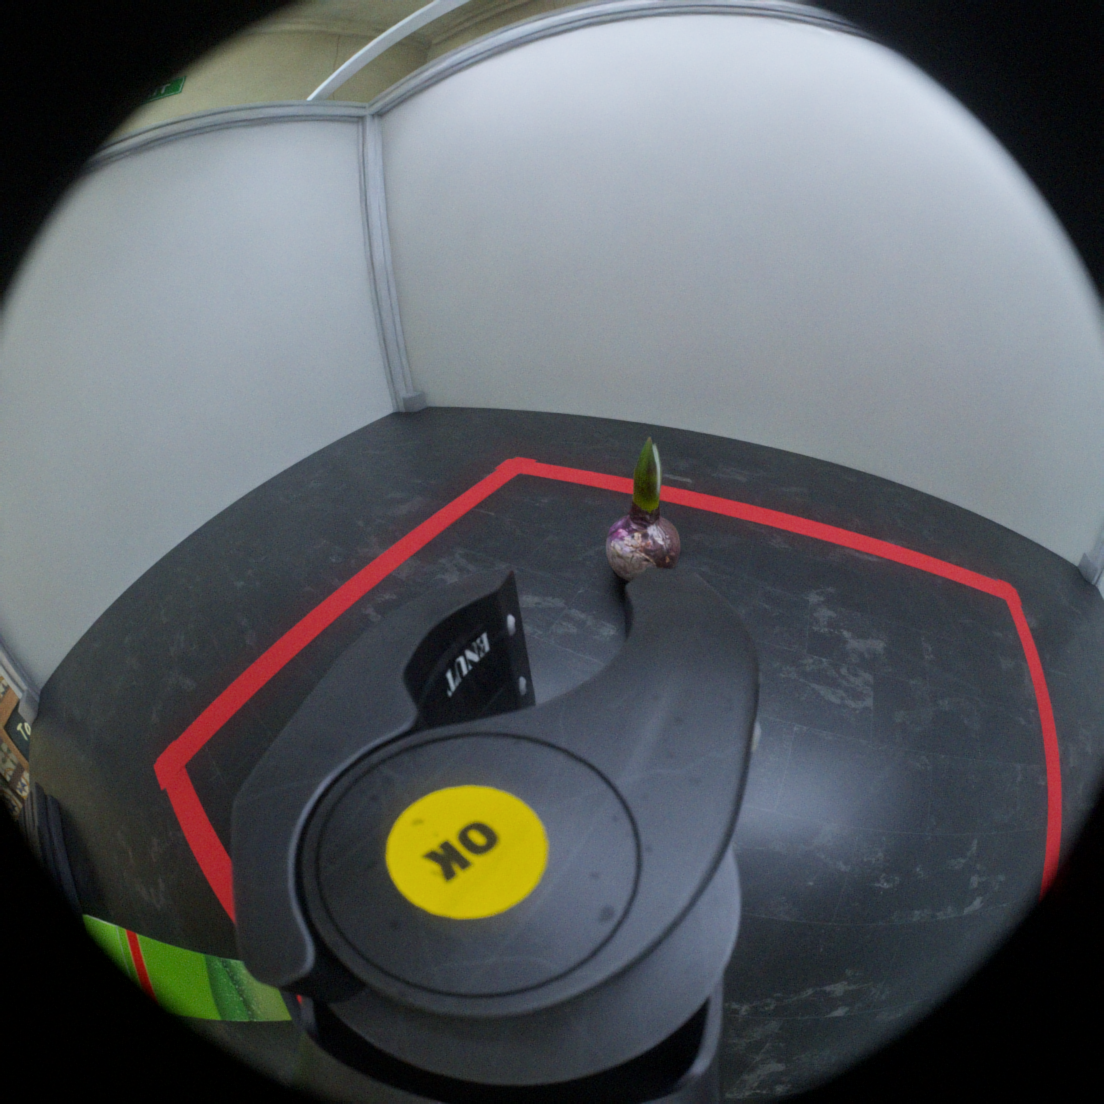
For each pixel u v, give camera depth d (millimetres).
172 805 125
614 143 319
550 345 583
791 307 365
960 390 264
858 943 58
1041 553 216
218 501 502
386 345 716
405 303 666
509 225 477
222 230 301
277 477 587
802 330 375
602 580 302
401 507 428
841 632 226
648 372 531
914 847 87
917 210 159
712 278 399
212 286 347
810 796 142
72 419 191
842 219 245
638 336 505
